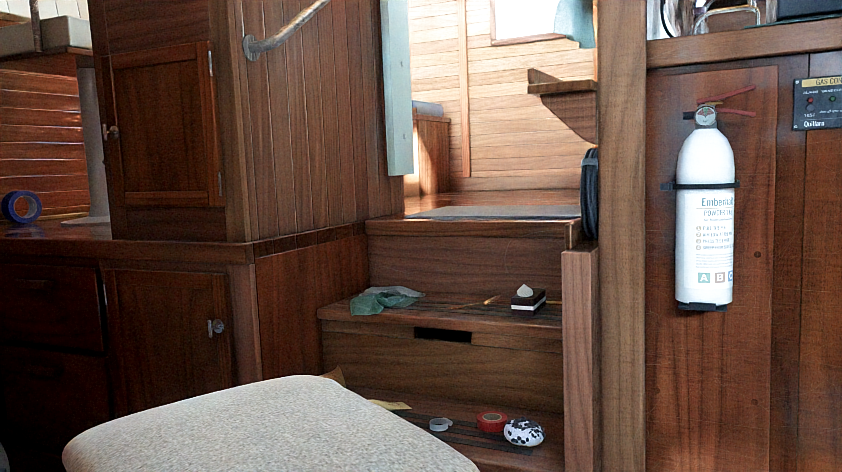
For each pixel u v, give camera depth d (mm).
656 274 1184
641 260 1106
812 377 1107
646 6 1061
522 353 1414
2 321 1769
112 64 1494
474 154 3375
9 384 1791
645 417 1154
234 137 1391
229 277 1421
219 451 657
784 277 1106
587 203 1114
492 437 1280
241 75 1394
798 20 1038
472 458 1199
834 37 1020
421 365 1530
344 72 1769
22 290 1714
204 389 1476
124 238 1580
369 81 1894
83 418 1670
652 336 1201
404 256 1805
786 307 1110
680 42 1115
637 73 1069
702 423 1182
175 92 1427
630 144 1088
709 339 1159
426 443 692
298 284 1554
